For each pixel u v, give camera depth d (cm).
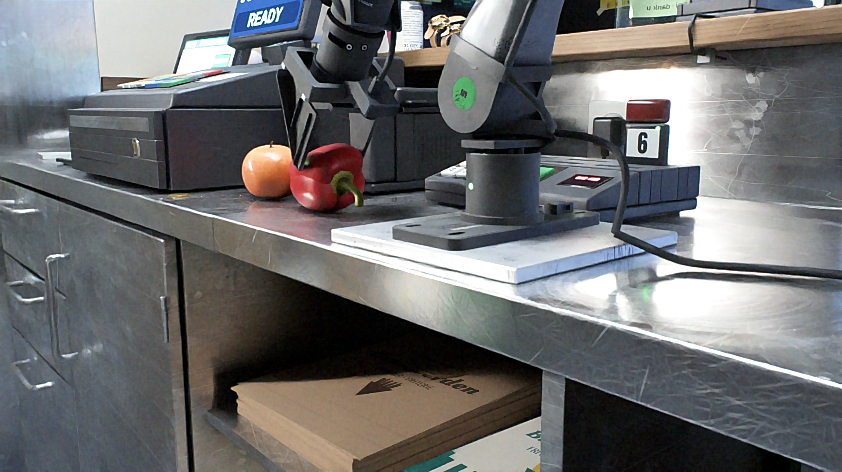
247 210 79.3
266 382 91.6
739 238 61.8
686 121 91.7
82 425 129.4
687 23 81.7
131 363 103.0
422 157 96.8
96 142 111.3
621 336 37.1
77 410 131.1
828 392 29.7
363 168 92.2
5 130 167.1
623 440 48.3
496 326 44.2
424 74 129.7
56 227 127.7
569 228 59.6
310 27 112.0
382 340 111.4
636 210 69.6
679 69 91.6
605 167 72.9
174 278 89.5
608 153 98.6
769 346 34.0
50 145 173.5
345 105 73.8
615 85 99.1
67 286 126.5
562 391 43.3
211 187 97.7
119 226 100.1
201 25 193.2
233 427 88.6
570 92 105.1
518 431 77.4
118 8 179.2
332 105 72.8
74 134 120.2
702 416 34.1
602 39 90.6
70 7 172.4
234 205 83.4
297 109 74.6
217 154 97.6
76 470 136.8
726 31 78.4
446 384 90.8
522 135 57.8
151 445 100.1
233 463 97.3
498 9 53.4
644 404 36.6
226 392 95.1
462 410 83.0
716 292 43.8
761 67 83.8
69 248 122.4
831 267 50.7
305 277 61.8
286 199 88.8
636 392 36.8
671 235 58.1
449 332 47.8
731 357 32.8
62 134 174.8
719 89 87.9
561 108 106.7
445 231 53.3
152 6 184.4
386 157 92.3
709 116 89.2
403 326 113.9
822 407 29.9
